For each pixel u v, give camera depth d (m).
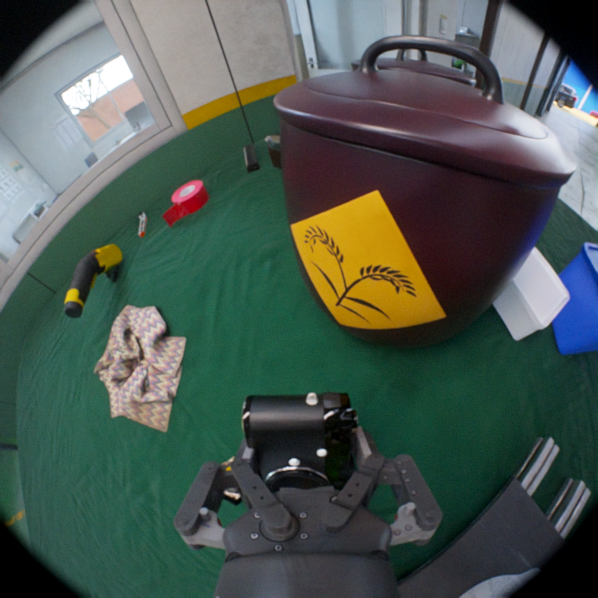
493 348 0.247
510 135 0.059
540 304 0.196
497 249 0.095
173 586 0.135
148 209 0.600
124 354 0.324
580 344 0.158
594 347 0.153
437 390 0.244
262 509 0.080
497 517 0.113
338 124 0.084
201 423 0.277
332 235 0.146
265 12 0.336
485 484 0.162
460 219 0.089
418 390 0.250
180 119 0.526
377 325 0.198
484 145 0.059
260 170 0.561
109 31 0.196
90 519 0.188
